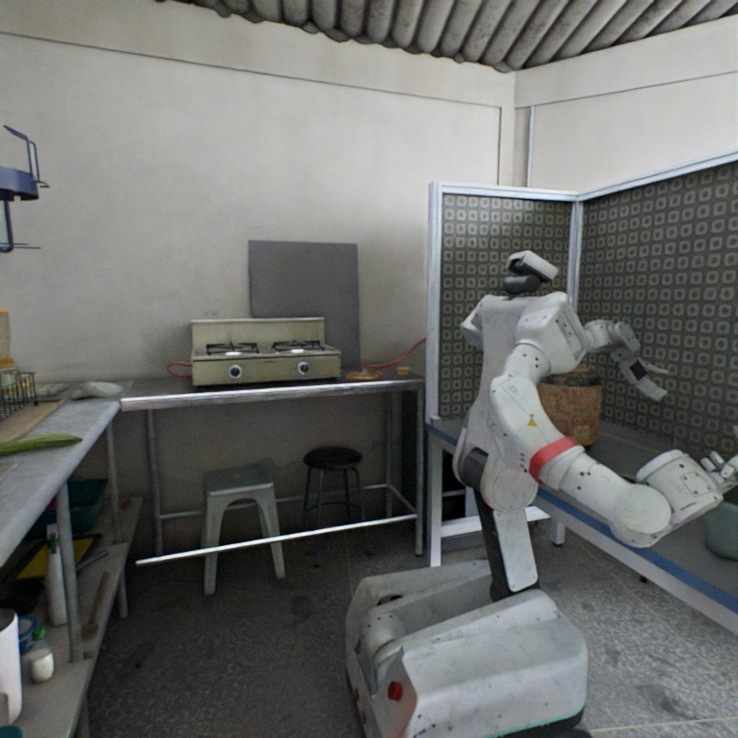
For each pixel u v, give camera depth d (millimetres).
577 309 2360
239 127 2305
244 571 2310
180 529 2486
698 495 758
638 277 2026
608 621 1957
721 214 1699
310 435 2640
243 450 2532
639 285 2023
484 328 1386
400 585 1552
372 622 1397
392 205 2604
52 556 1454
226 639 1859
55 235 2129
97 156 2137
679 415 1885
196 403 1951
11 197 1932
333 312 2556
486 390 1350
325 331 2551
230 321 2347
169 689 1630
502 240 2216
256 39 2265
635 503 778
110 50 2099
